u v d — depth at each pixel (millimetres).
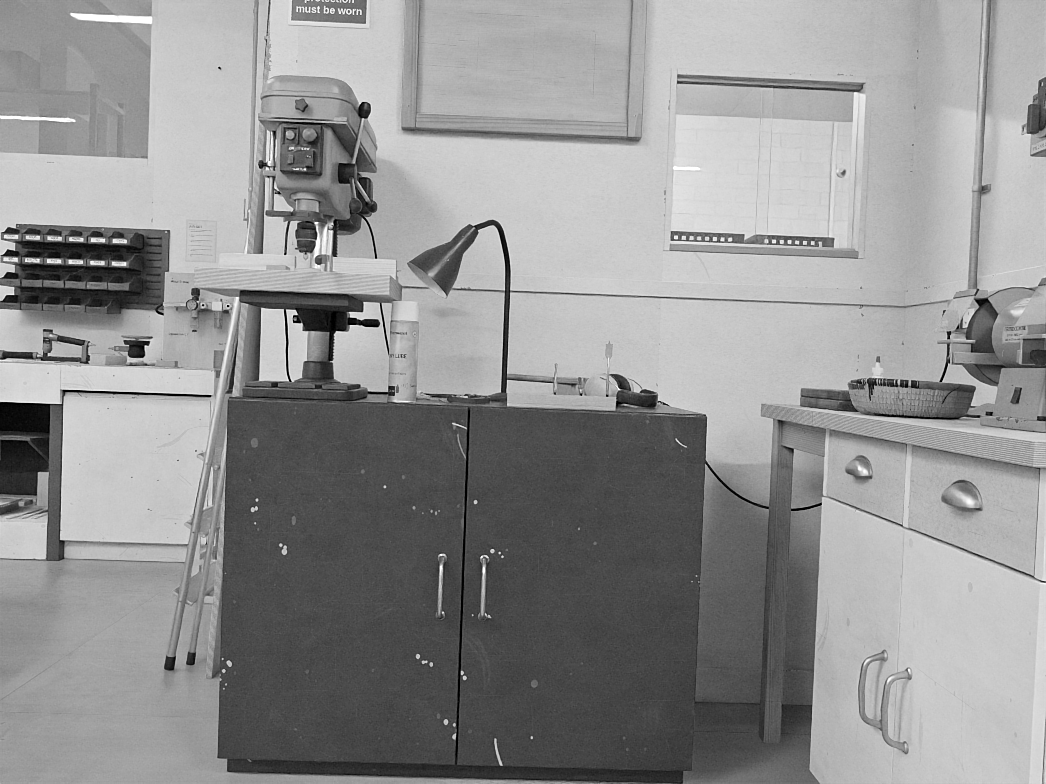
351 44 2506
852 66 2540
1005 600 1243
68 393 3992
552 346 2543
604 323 2544
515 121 2491
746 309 2552
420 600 1976
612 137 2508
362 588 1972
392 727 1983
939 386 1686
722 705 2551
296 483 1963
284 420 1958
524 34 2505
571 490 1977
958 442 1336
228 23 4628
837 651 1827
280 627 1971
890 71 2543
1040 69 1960
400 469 1967
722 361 2555
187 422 3988
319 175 1975
